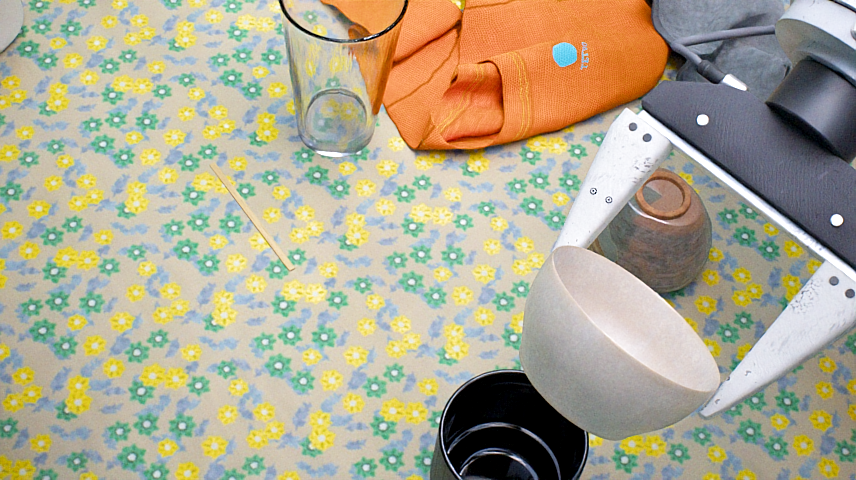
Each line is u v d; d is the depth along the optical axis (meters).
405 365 0.959
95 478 0.887
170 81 1.092
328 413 0.931
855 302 0.658
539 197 1.057
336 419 0.929
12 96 1.068
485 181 1.061
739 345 0.994
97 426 0.909
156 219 1.012
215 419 0.920
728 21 1.139
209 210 1.021
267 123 1.076
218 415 0.922
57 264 0.981
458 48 1.138
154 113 1.071
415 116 1.090
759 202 0.690
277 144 1.064
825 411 0.967
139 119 1.066
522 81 1.095
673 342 0.703
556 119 1.087
